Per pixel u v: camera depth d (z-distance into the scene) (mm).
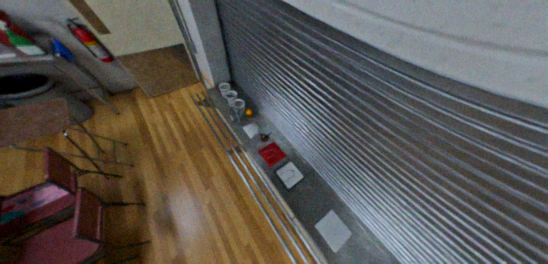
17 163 2190
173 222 1822
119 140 2400
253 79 1457
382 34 332
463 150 495
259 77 1316
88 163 2194
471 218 580
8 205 1525
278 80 1109
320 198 1164
